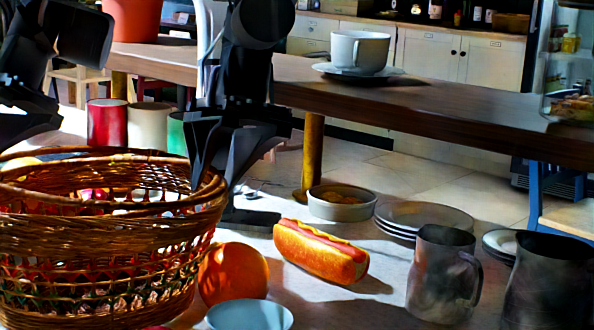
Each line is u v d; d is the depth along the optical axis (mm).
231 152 928
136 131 1470
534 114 1033
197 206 1160
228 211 1168
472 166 5013
